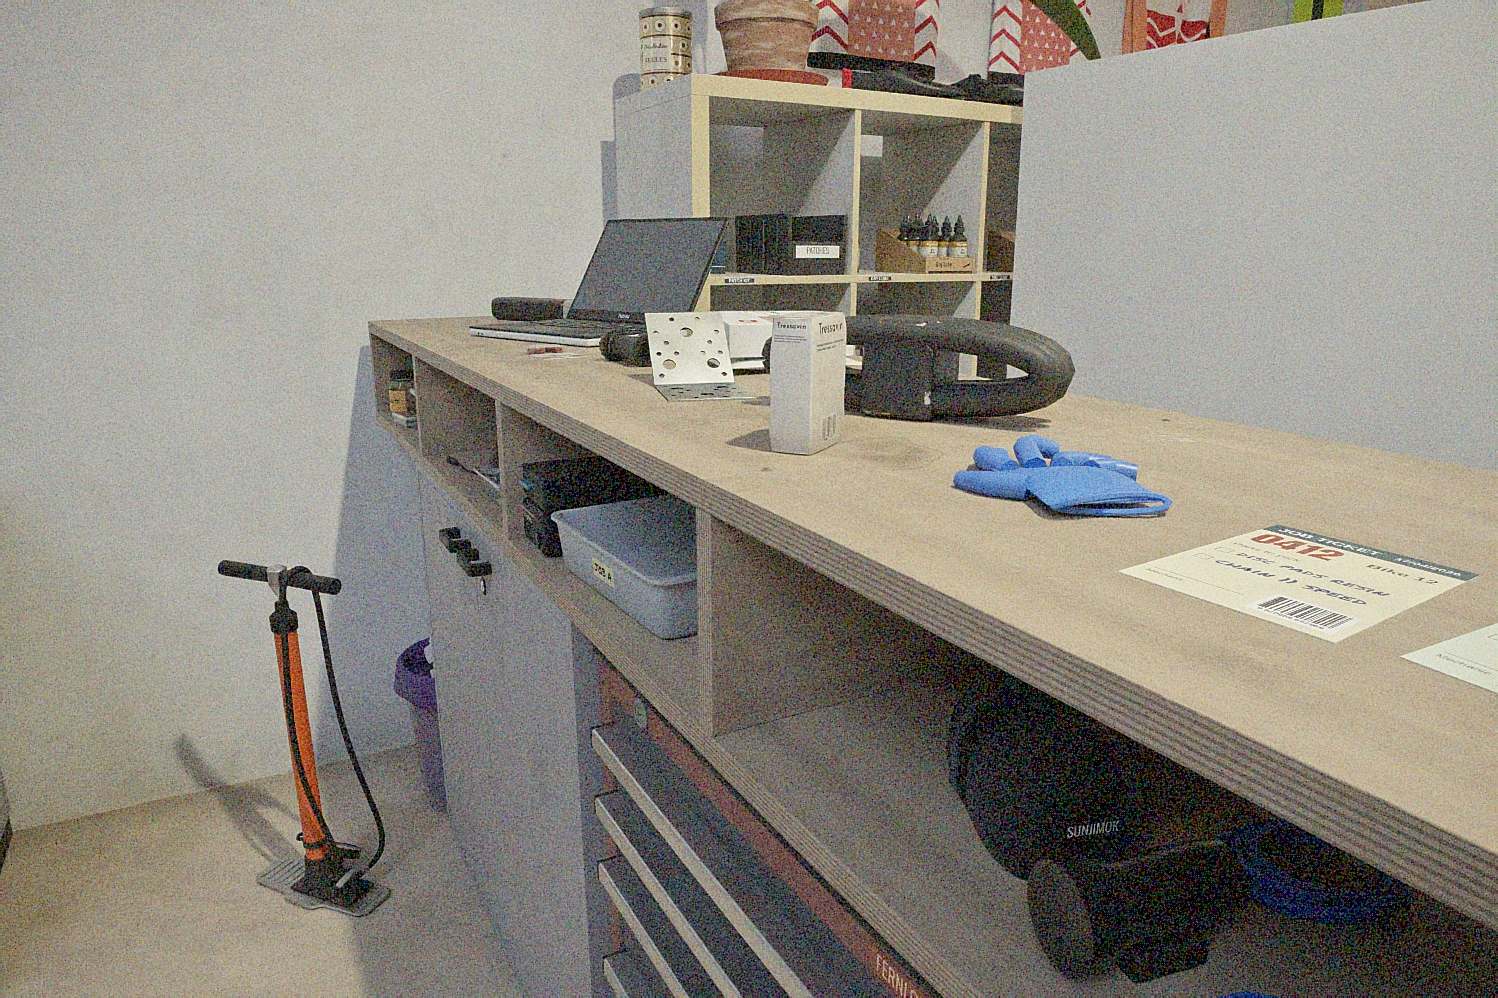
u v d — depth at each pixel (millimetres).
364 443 2094
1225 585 441
